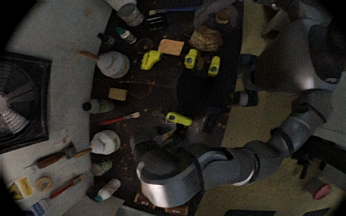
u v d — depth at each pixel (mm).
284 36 219
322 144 890
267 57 312
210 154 127
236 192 1397
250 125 1264
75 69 391
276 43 251
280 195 1303
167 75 445
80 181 460
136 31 438
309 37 159
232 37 388
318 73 166
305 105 185
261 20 1066
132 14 361
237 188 1388
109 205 507
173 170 113
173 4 398
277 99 1180
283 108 1179
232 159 138
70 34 311
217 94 427
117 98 466
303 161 1129
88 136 538
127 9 356
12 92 190
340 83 610
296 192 1255
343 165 564
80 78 428
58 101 353
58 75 327
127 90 477
